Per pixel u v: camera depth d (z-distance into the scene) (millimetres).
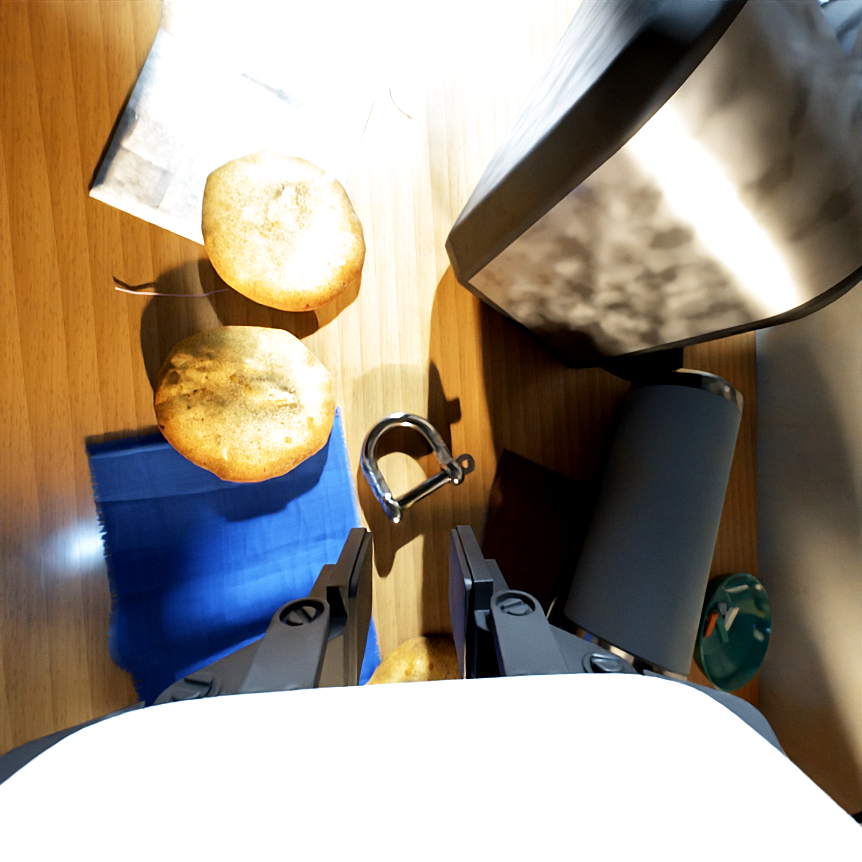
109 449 184
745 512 395
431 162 255
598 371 314
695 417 250
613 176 137
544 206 162
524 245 187
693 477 239
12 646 171
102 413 184
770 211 131
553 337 250
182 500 196
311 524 221
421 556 250
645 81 115
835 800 353
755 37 107
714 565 374
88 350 182
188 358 188
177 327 197
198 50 200
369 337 237
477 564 100
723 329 179
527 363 285
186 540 197
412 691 53
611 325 213
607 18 162
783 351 391
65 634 178
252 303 211
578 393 305
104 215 185
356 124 232
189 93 199
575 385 304
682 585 223
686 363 359
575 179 145
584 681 56
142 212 190
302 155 221
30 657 173
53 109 178
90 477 182
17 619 172
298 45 217
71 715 179
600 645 223
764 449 407
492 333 273
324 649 75
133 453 188
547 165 152
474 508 266
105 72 186
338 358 230
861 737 337
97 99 184
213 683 68
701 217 137
